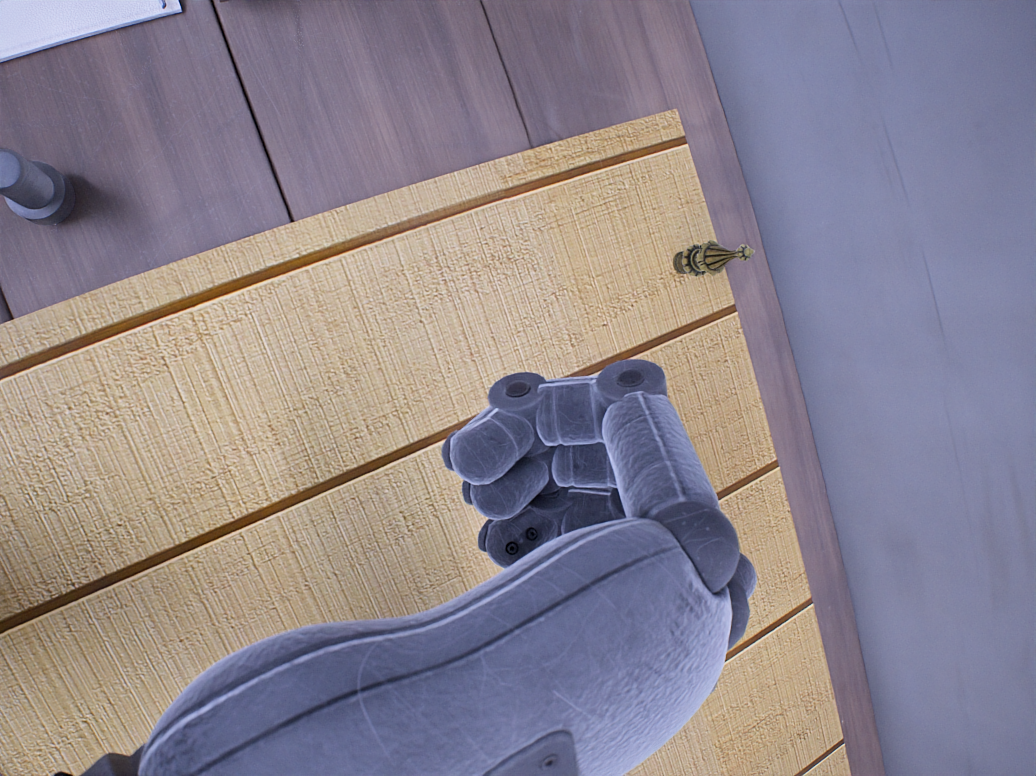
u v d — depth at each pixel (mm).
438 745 93
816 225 442
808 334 489
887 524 482
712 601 116
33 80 324
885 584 508
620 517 178
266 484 378
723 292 479
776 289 502
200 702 91
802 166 433
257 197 370
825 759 551
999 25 284
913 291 391
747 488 497
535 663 100
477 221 412
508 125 418
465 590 424
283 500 382
